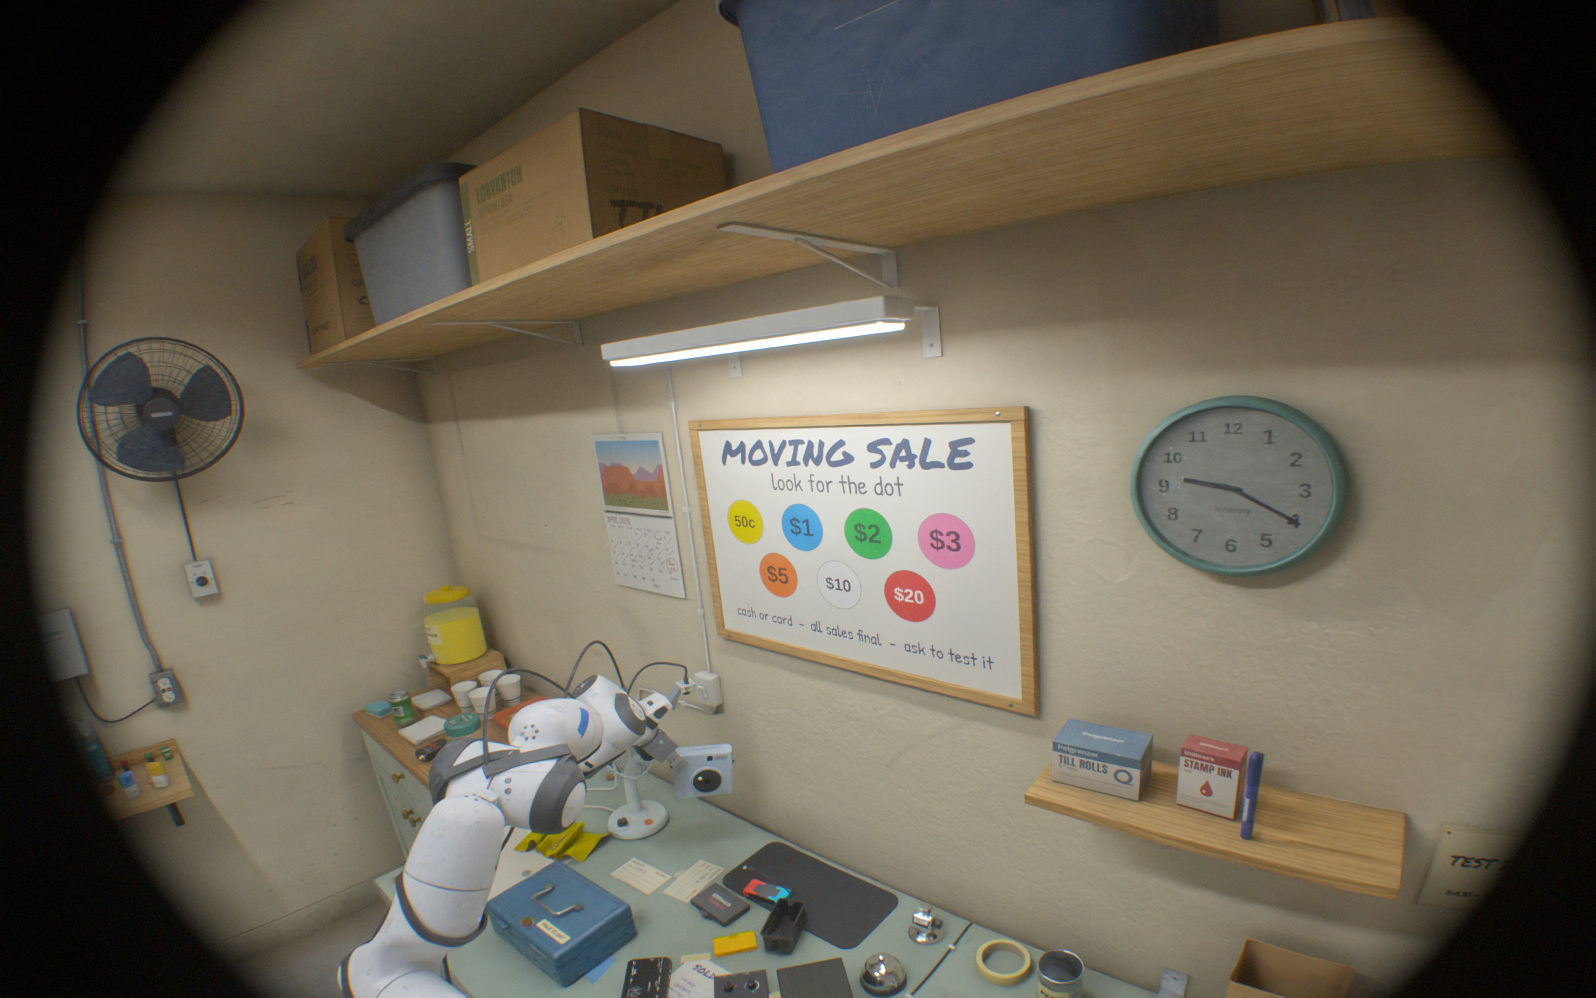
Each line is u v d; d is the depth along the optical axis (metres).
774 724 1.506
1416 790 0.754
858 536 1.227
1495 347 0.630
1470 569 0.686
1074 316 0.917
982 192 0.754
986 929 1.227
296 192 1.971
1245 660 0.868
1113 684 0.993
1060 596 1.018
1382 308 0.694
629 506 1.666
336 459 2.169
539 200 1.068
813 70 0.683
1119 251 0.861
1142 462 0.874
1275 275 0.756
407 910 0.729
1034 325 0.955
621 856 1.522
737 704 1.575
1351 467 0.748
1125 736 0.926
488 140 1.755
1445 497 0.691
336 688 2.186
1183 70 0.441
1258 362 0.789
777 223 0.834
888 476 1.157
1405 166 0.644
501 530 2.163
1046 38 0.535
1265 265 0.760
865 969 1.114
